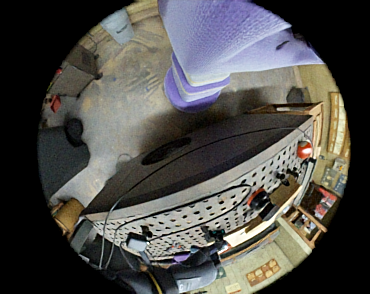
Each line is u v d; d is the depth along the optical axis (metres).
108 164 0.954
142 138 0.956
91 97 0.676
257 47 0.102
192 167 0.294
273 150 0.225
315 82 0.663
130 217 0.211
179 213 0.230
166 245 0.295
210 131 0.647
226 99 0.986
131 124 0.890
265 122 0.413
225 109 1.019
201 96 0.691
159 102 0.882
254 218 0.340
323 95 0.622
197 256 0.097
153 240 0.256
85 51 0.319
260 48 0.104
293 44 0.068
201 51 0.113
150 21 0.500
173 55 0.412
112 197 0.271
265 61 0.149
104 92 0.708
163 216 0.225
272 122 0.376
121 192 0.289
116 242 0.259
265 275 0.511
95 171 0.937
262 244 0.798
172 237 0.273
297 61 0.114
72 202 0.844
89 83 0.609
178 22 0.083
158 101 0.877
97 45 0.442
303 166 0.328
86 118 0.729
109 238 0.243
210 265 0.083
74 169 0.579
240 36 0.059
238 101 1.014
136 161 0.660
